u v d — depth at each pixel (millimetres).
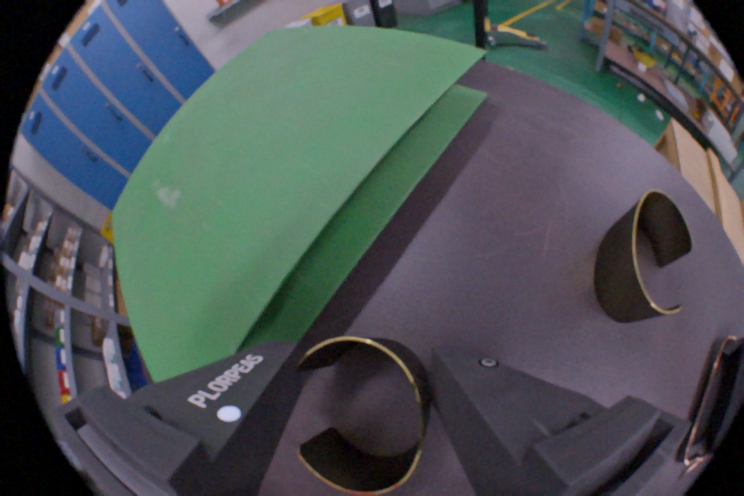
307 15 1422
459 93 168
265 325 132
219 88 170
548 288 107
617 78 1061
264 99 140
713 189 208
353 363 116
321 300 130
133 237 127
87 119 408
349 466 78
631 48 923
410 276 127
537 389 55
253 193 111
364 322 123
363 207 146
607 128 130
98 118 486
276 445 53
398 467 75
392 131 110
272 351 80
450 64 124
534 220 121
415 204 142
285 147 118
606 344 86
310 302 131
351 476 70
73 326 487
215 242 106
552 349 95
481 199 133
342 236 142
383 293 127
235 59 194
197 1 690
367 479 69
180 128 162
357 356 117
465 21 1716
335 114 120
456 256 125
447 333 112
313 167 110
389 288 127
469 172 142
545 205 123
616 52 935
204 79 991
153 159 158
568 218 116
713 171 201
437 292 120
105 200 770
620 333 85
